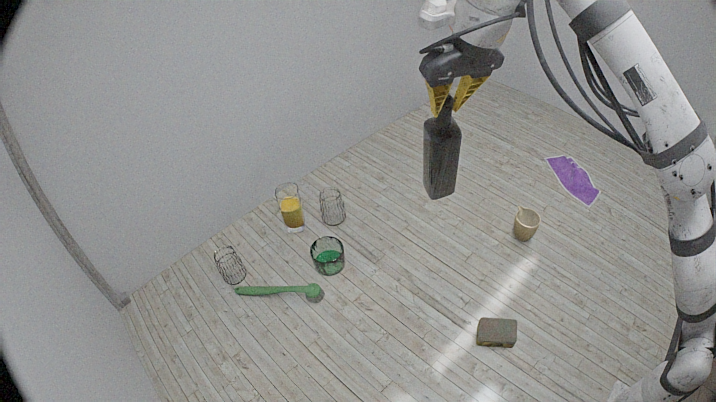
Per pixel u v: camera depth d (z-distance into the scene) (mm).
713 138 957
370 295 928
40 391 233
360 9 1088
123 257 870
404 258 1007
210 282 970
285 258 1027
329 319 882
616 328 769
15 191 459
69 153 632
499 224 1073
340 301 919
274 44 941
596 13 264
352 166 1306
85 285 699
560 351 757
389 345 823
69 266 644
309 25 989
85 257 755
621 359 701
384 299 917
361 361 796
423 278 956
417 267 983
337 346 827
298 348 825
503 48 1614
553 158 1279
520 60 1582
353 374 773
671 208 359
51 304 428
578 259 950
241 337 846
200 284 965
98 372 463
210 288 955
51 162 597
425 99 1591
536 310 852
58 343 372
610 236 997
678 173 277
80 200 702
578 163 1263
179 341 828
